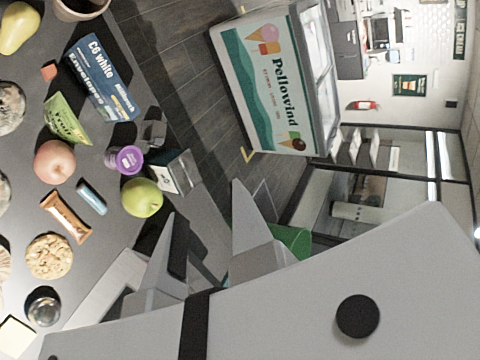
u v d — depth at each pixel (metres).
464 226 2.363
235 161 2.436
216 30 1.727
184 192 0.564
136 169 0.485
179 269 0.092
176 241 0.099
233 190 0.096
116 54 0.473
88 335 0.055
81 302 0.462
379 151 3.739
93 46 0.331
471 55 2.626
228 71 1.966
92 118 0.456
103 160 0.492
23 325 0.340
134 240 0.580
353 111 4.472
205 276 0.620
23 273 0.355
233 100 2.208
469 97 2.910
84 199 0.463
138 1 1.310
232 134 2.343
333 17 2.875
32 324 0.361
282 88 1.839
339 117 2.468
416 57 3.154
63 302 0.424
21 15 0.254
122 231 0.549
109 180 0.509
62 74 0.386
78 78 0.401
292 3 1.466
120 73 0.491
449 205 2.647
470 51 2.585
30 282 0.366
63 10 0.294
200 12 1.766
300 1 1.412
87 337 0.054
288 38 1.521
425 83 3.344
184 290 0.091
